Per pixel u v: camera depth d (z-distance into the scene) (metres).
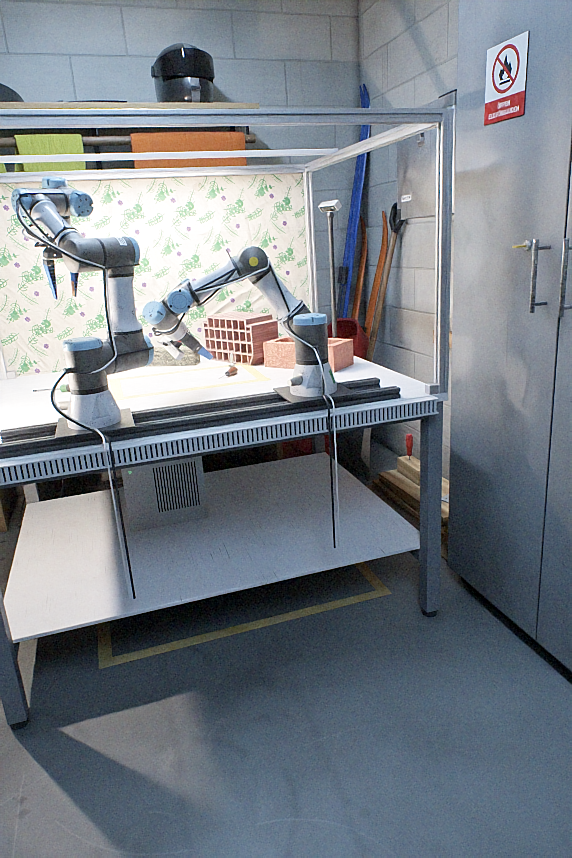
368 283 3.281
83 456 1.366
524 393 1.535
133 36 2.666
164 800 1.316
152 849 1.210
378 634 1.813
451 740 1.421
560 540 1.490
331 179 3.115
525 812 1.236
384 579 2.098
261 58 2.856
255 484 2.388
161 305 1.611
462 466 1.862
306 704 1.560
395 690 1.588
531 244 1.430
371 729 1.468
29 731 1.531
